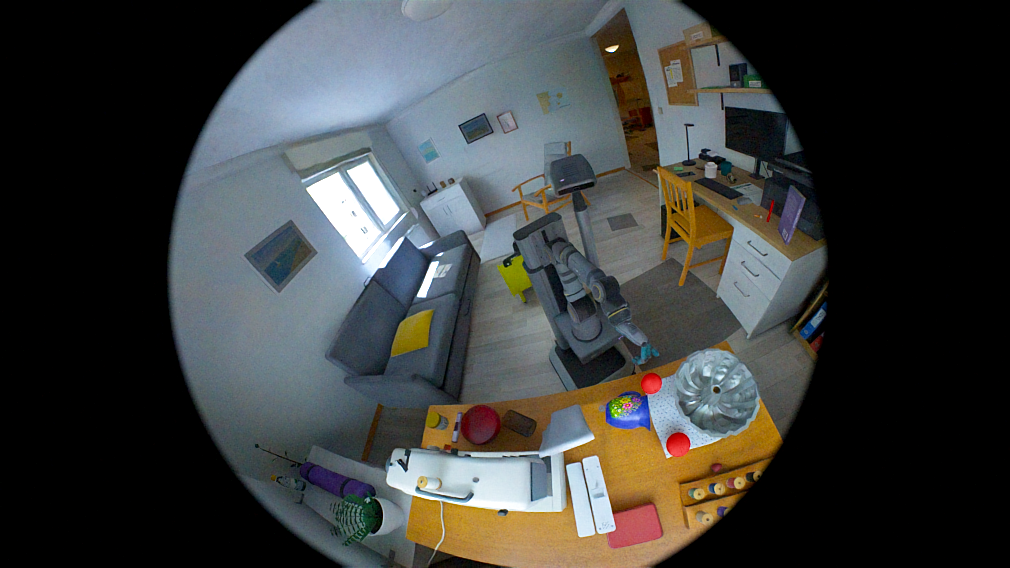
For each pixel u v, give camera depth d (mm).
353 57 947
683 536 219
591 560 265
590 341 904
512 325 1995
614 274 1897
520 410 694
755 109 636
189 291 626
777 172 556
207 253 763
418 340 1572
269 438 812
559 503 367
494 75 2664
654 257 1804
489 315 2221
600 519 304
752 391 323
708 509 222
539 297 1038
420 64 1629
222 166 830
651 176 2921
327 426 1242
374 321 1787
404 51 1234
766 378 690
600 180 3519
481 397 1560
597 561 258
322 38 614
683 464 347
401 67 1492
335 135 2041
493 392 1556
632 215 2410
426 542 401
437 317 1819
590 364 1172
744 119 750
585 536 319
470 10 1008
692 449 361
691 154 1612
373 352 1638
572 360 1245
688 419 374
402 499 596
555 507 363
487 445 633
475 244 3585
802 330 620
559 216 845
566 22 1664
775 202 630
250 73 478
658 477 357
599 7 1344
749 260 800
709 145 1307
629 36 2607
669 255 1729
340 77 1080
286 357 1166
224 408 640
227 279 880
